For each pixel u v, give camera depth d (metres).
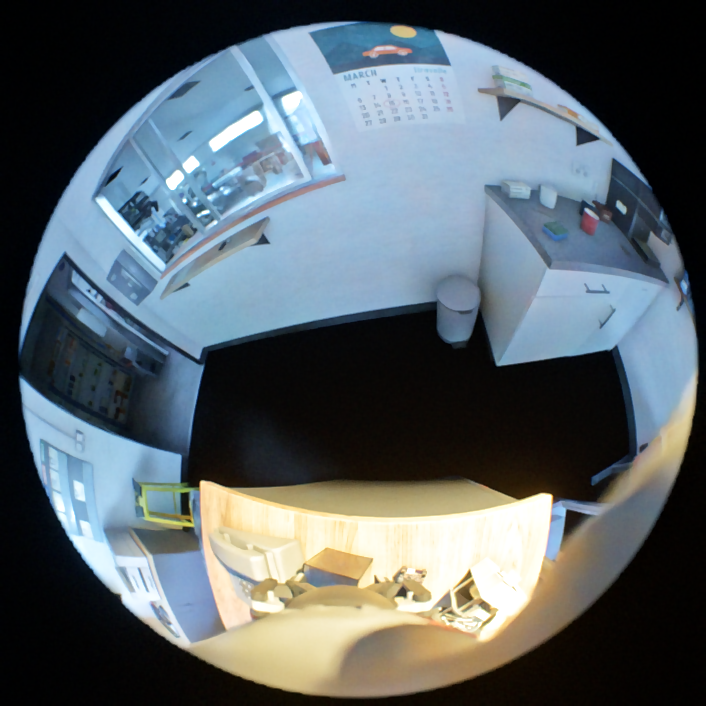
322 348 1.605
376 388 1.363
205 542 0.293
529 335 0.794
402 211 0.841
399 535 0.244
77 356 1.375
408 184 0.710
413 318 1.498
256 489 0.492
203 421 1.670
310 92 0.309
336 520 0.276
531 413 1.003
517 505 0.213
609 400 0.773
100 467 0.597
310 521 0.284
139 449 1.056
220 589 0.224
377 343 1.494
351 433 1.285
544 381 1.043
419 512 0.333
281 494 0.484
